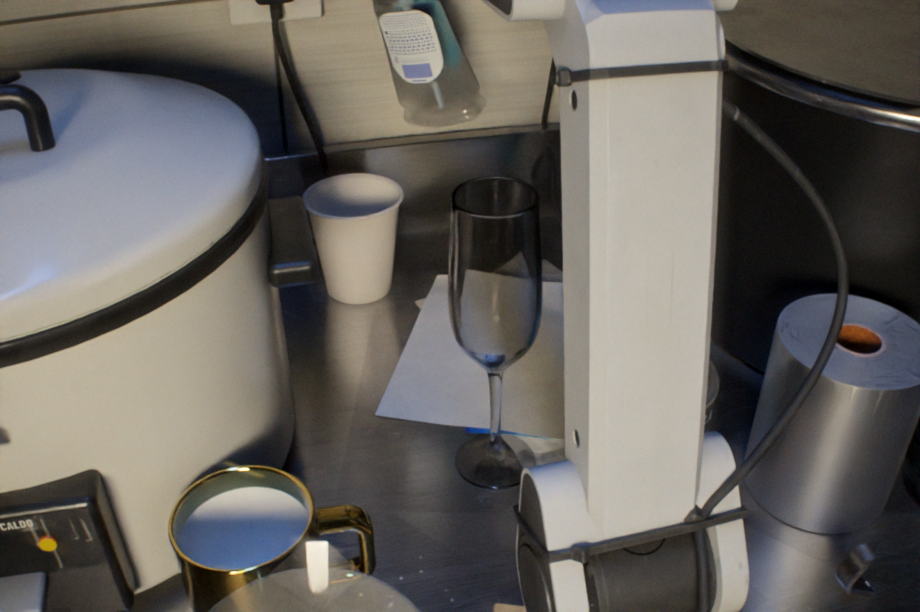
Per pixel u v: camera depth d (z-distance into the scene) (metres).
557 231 0.948
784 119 0.626
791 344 0.567
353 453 0.669
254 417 0.571
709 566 0.391
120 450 0.481
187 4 0.788
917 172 0.587
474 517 0.618
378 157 0.887
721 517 0.386
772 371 0.587
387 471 0.654
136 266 0.443
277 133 0.879
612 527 0.377
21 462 0.451
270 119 0.869
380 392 0.729
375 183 0.838
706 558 0.378
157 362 0.476
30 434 0.445
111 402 0.464
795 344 0.568
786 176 0.643
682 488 0.379
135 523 0.509
